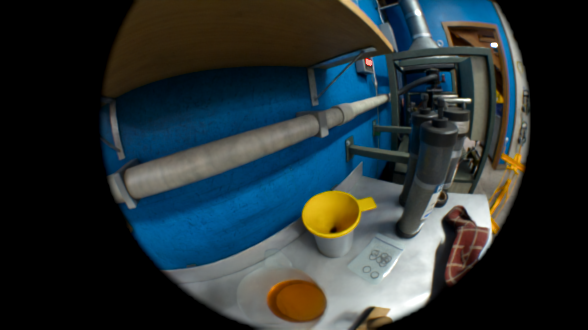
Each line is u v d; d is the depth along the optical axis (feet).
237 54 0.502
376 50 0.740
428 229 0.431
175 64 0.305
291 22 0.357
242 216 0.679
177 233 0.261
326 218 0.608
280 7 0.264
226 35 0.316
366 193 1.060
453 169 0.748
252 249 0.441
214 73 0.582
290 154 1.002
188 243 0.291
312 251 0.560
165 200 0.292
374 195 1.003
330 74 1.334
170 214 0.285
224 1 0.166
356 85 1.766
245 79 0.730
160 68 0.247
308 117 0.834
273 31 0.393
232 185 0.663
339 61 1.011
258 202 0.786
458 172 1.329
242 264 0.360
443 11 2.130
